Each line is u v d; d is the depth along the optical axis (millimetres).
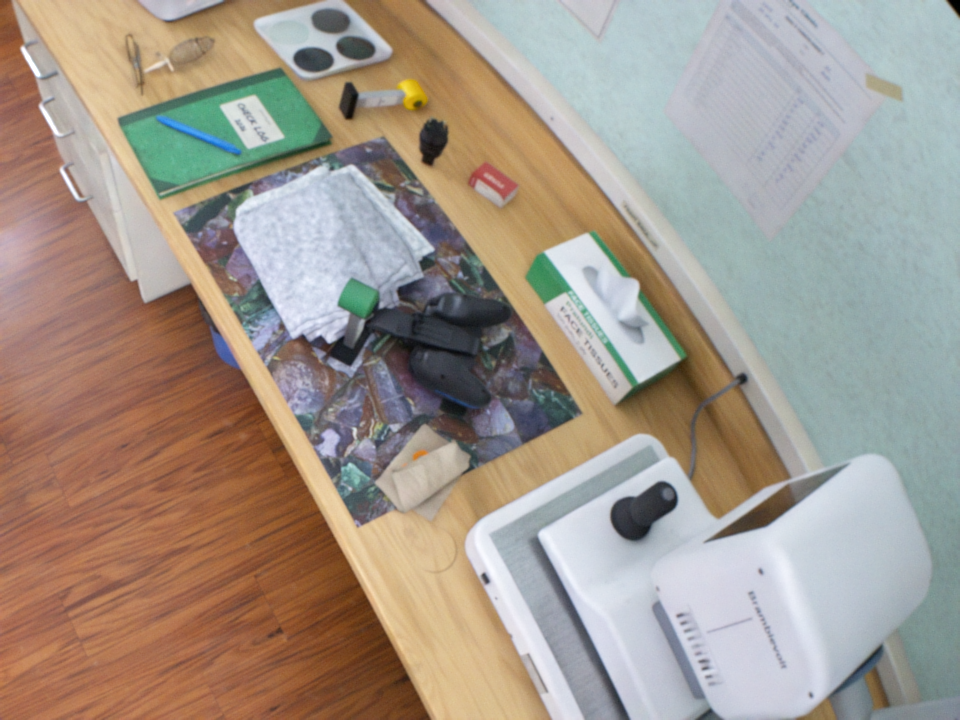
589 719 826
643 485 843
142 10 1152
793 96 570
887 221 542
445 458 922
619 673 791
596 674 836
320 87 1095
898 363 618
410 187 1046
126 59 1123
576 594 819
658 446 891
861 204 565
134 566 1724
